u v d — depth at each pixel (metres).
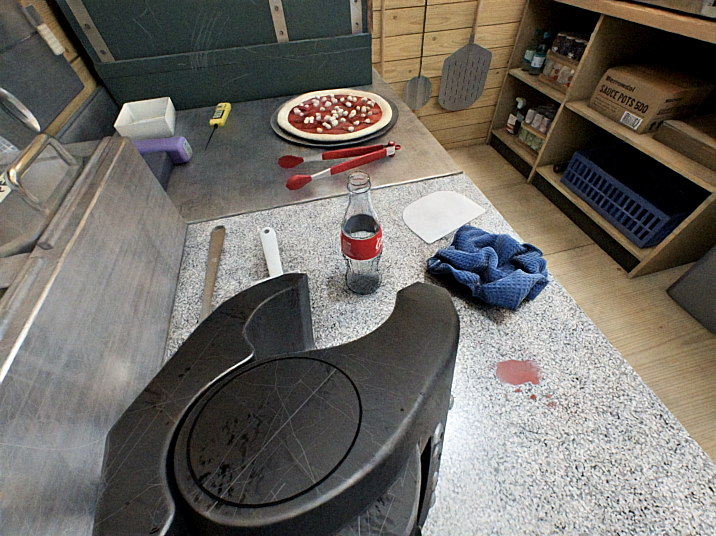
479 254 0.395
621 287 1.474
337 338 0.372
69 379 0.235
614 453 0.285
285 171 0.617
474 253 0.396
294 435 0.063
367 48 0.857
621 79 1.401
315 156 0.618
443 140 2.292
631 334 1.314
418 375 0.078
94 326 0.271
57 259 0.253
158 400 0.071
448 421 0.308
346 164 0.590
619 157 1.806
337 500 0.053
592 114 1.529
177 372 0.079
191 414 0.067
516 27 1.833
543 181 1.935
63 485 0.212
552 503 0.263
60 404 0.223
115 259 0.318
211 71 0.803
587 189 1.664
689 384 1.172
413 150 0.653
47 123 0.602
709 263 1.248
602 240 1.625
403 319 0.103
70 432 0.226
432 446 0.092
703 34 1.032
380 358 0.084
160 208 0.438
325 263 0.452
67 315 0.246
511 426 0.303
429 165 0.613
